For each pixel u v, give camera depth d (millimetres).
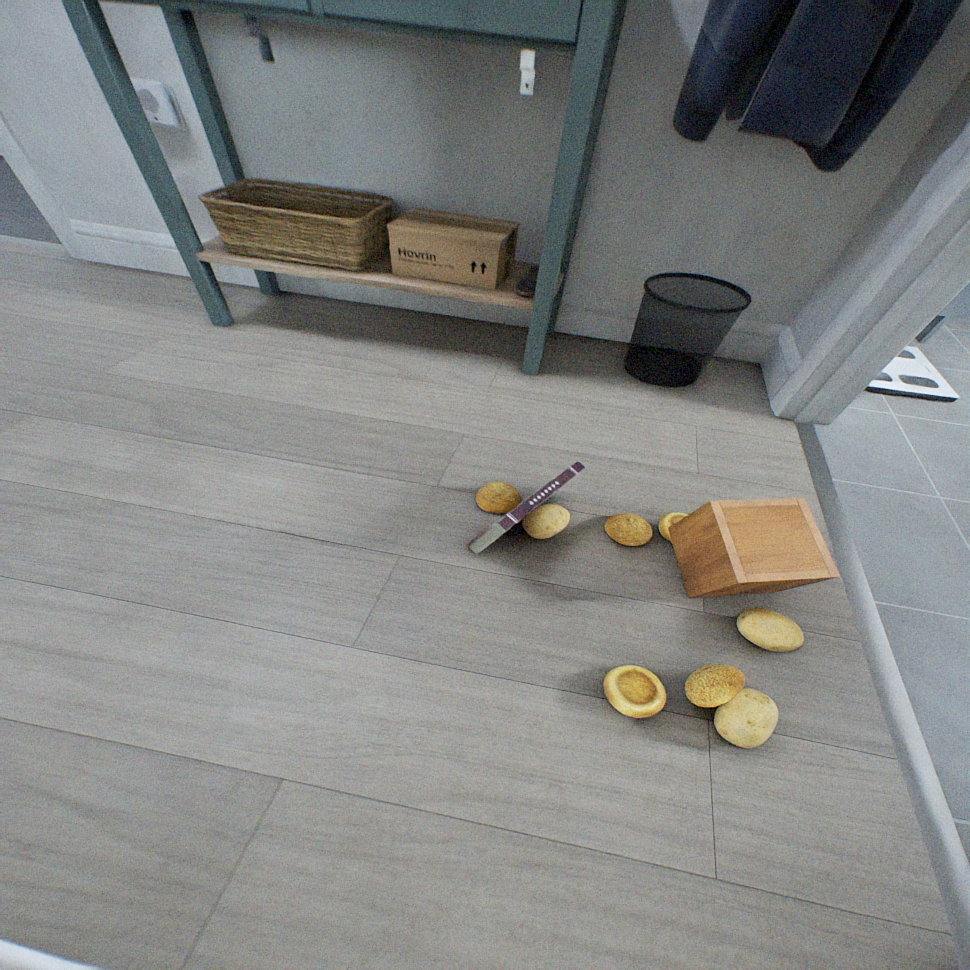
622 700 596
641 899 491
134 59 1034
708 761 587
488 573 761
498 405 1084
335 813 523
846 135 827
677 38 853
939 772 600
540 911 479
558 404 1105
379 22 723
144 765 542
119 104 866
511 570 768
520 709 615
